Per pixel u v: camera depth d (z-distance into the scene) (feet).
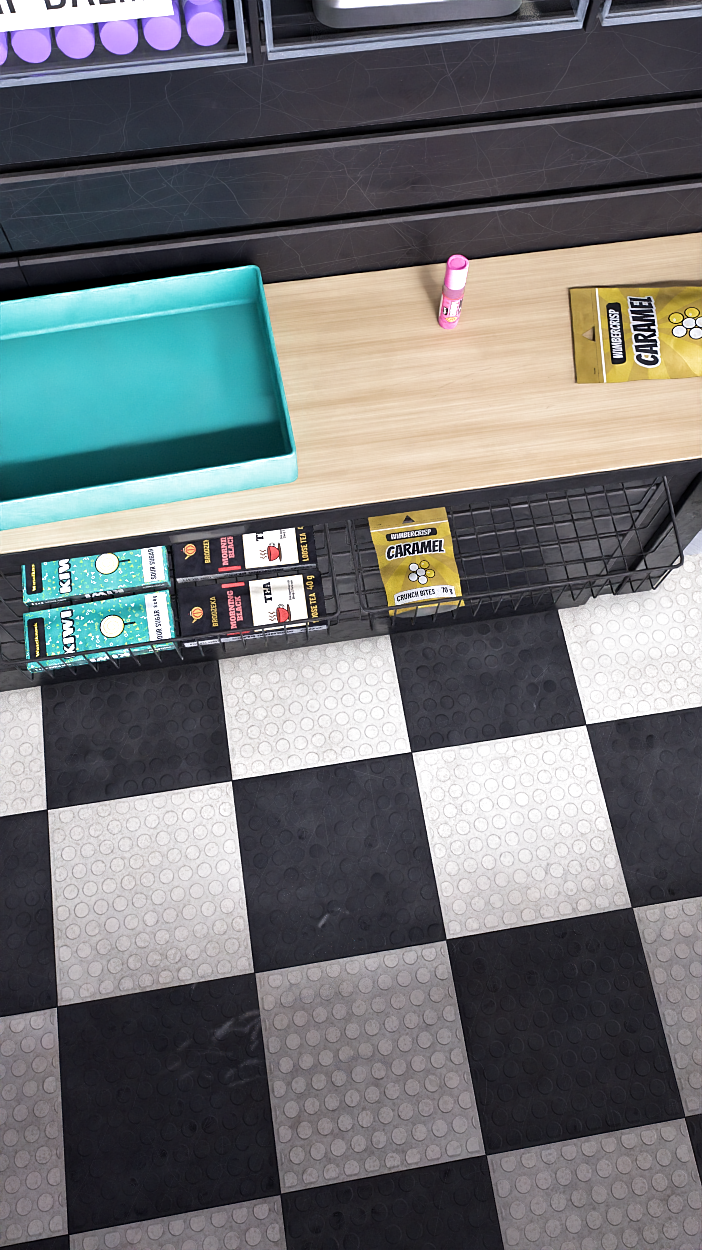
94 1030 4.588
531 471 2.295
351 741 5.106
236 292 2.402
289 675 5.228
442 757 5.085
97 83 1.864
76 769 5.026
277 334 2.418
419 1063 4.565
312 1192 4.369
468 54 1.938
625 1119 4.498
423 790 5.022
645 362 2.371
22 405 2.316
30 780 5.001
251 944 4.738
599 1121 4.493
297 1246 4.294
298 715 5.150
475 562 4.547
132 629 3.294
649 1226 4.347
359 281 2.481
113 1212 4.326
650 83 2.080
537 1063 4.575
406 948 4.746
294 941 4.747
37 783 4.996
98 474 2.255
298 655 5.269
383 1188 4.380
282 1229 4.316
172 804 4.971
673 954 4.760
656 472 2.339
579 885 4.868
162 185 2.125
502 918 4.804
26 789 4.984
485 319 2.447
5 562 2.224
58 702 5.150
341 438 2.316
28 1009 4.615
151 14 1.240
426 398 2.361
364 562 4.328
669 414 2.358
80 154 2.013
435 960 4.728
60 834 4.907
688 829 4.977
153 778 5.017
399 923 4.786
